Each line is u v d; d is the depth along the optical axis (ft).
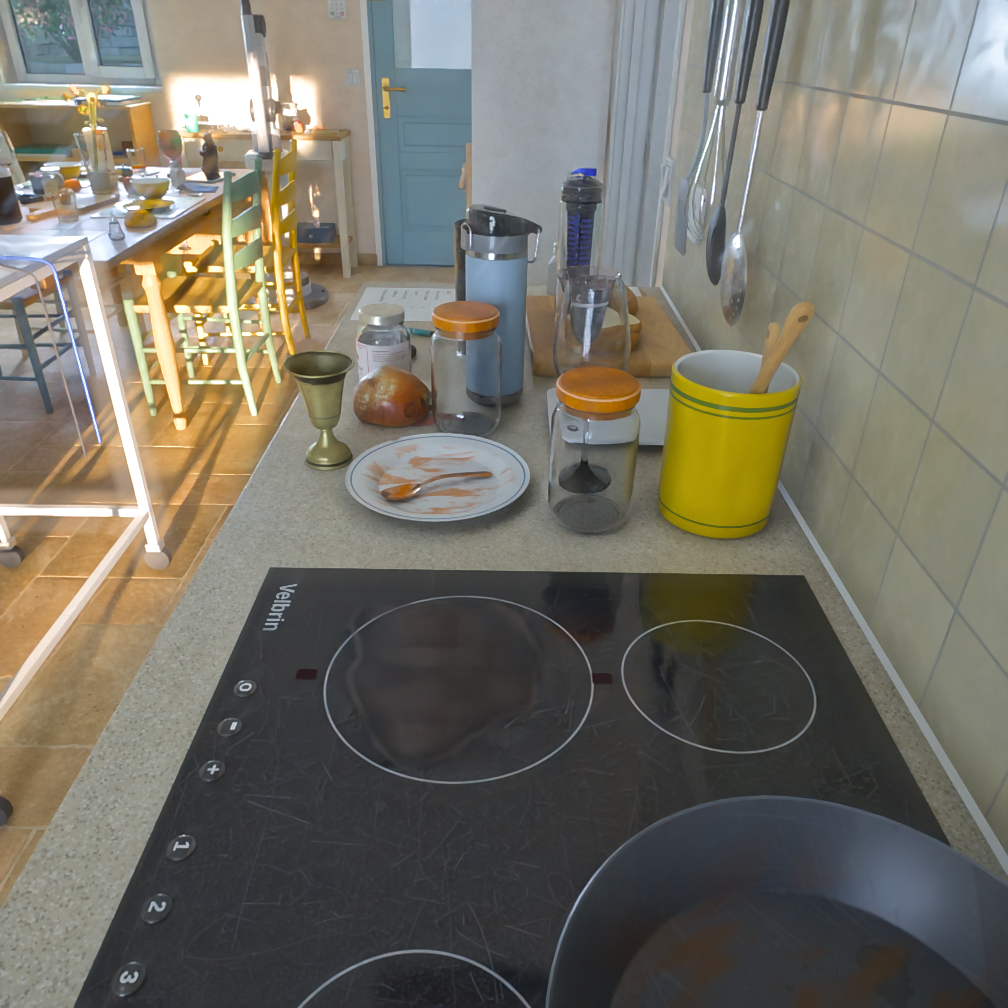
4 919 1.517
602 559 2.593
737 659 2.160
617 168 8.263
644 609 2.340
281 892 1.553
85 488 8.920
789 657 2.170
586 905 1.372
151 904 1.520
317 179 16.674
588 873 1.601
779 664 2.145
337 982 1.409
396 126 16.166
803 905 1.533
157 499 8.742
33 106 15.021
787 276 3.002
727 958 1.442
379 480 2.969
